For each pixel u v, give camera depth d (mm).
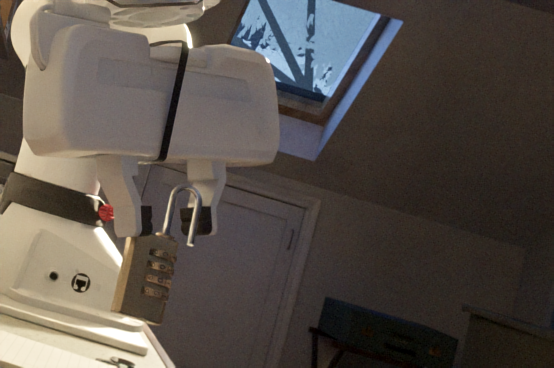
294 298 4914
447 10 4075
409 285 4946
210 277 4945
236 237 4968
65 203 1135
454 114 4459
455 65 4264
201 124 586
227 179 4980
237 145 606
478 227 4941
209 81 604
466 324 4929
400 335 4486
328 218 4976
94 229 1155
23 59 1230
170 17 614
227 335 4915
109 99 536
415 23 4156
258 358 4897
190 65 590
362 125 4629
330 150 4790
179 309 4925
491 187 4728
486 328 2901
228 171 4994
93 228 1155
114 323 1108
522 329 2732
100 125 527
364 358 4903
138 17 616
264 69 630
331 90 4756
